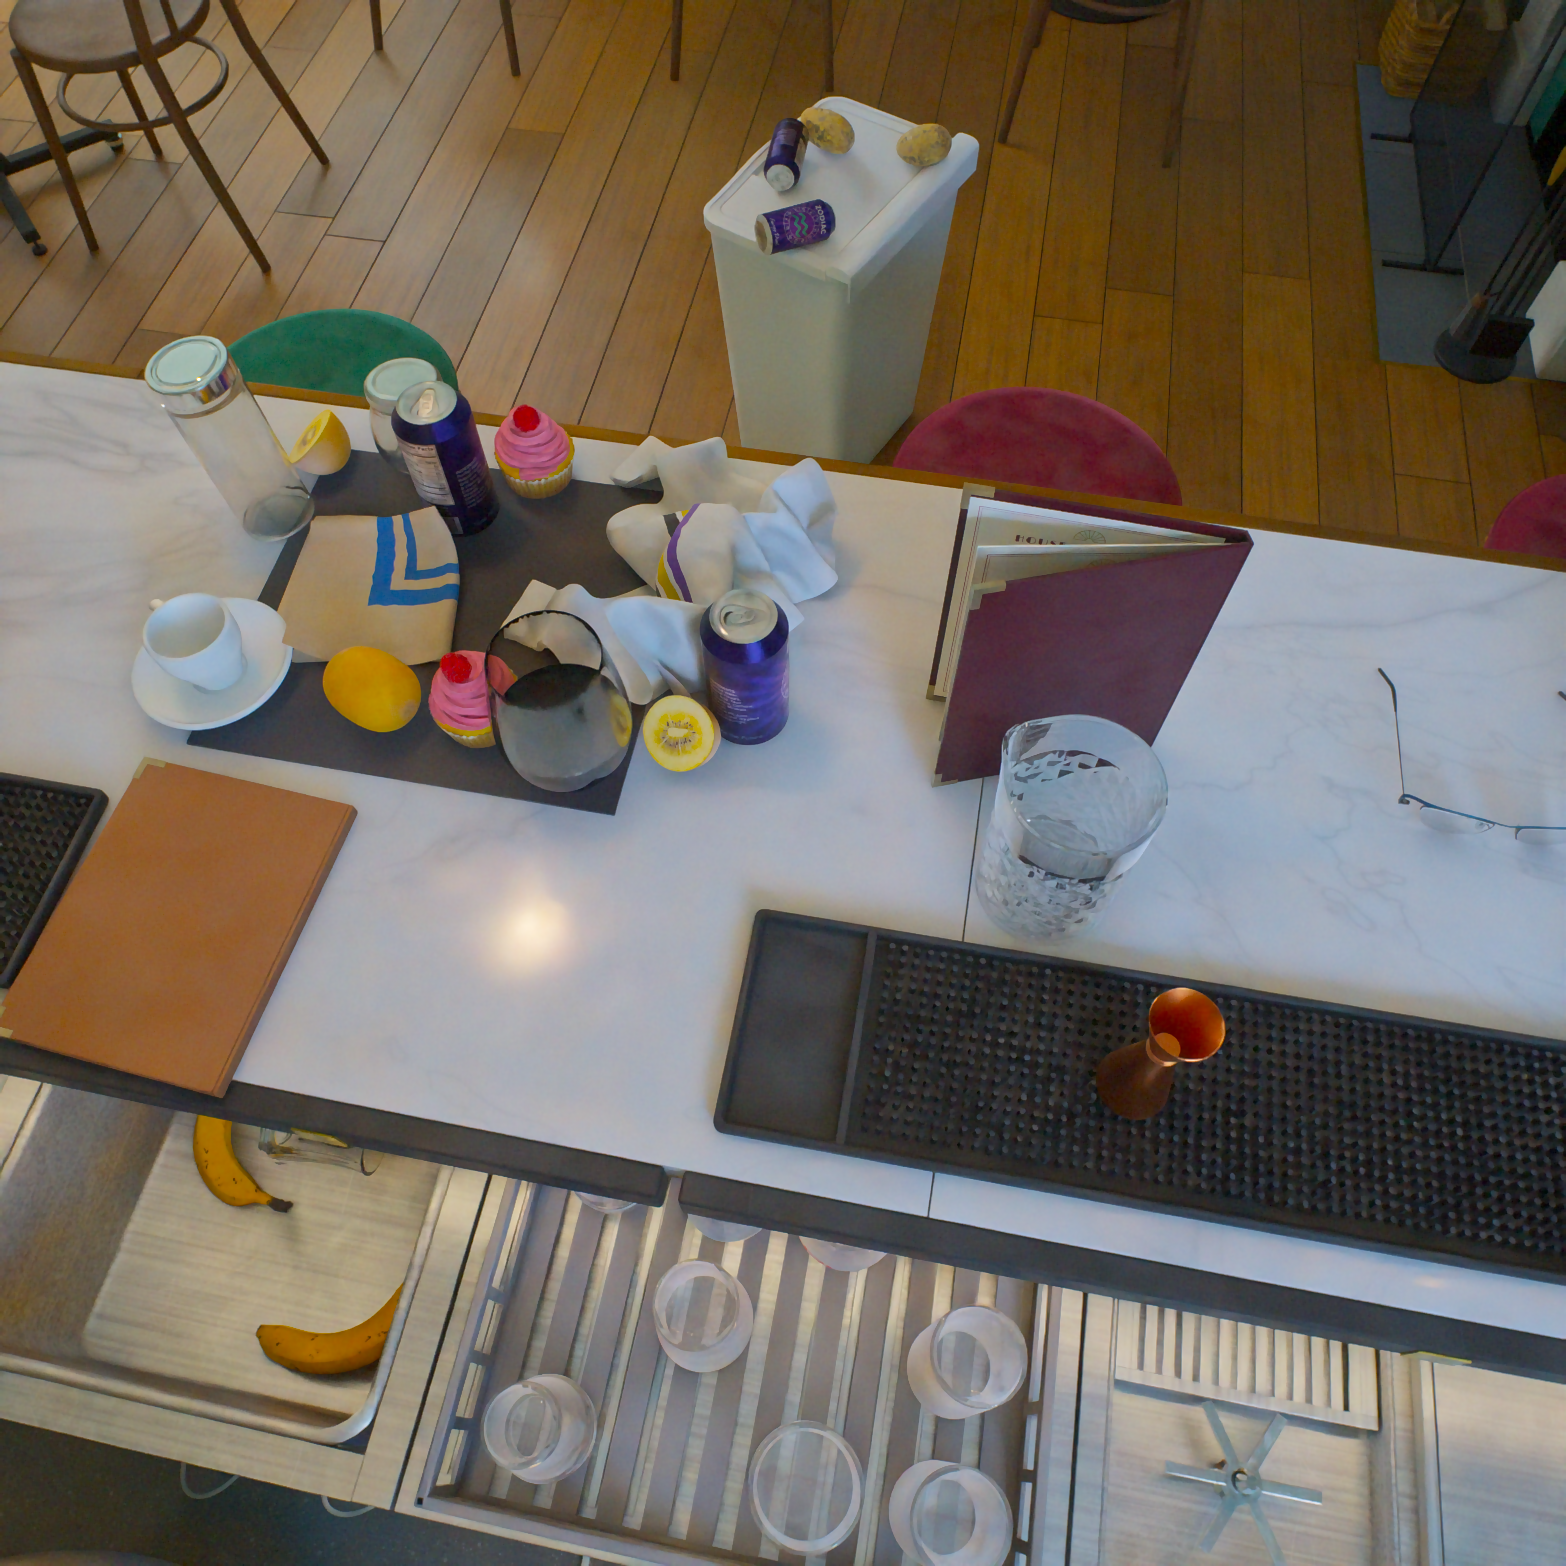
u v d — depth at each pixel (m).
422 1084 0.764
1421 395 2.505
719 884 0.829
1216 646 0.921
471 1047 0.775
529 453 0.958
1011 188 2.847
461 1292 0.937
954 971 0.785
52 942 0.801
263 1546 1.537
